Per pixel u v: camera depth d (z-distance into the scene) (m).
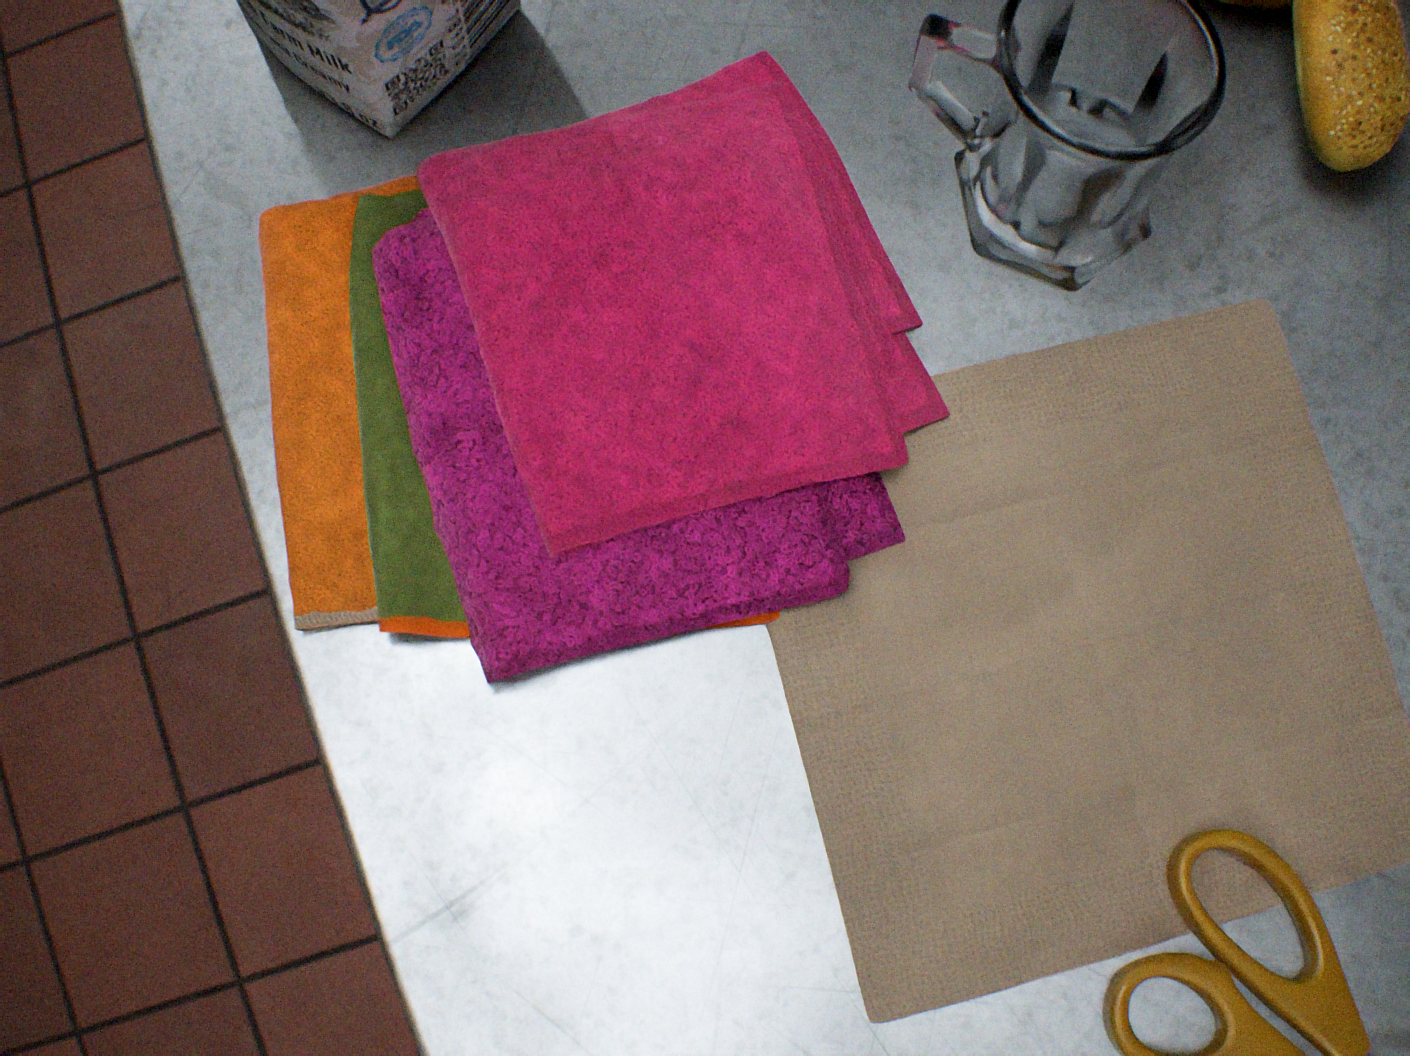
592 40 0.581
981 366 0.551
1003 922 0.507
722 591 0.522
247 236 0.563
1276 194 0.568
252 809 1.407
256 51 0.580
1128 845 0.513
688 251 0.527
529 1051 0.499
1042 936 0.506
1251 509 0.539
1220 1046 0.487
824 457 0.523
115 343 1.509
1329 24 0.508
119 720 1.424
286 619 0.531
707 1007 0.502
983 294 0.558
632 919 0.509
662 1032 0.500
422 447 0.520
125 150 1.557
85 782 1.411
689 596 0.522
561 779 0.519
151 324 1.513
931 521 0.538
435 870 0.512
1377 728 0.522
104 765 1.414
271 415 0.538
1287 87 0.579
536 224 0.525
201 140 0.572
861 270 0.550
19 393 1.497
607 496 0.511
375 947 1.380
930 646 0.528
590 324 0.517
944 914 0.508
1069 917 0.508
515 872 0.512
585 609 0.519
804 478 0.521
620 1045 0.499
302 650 0.528
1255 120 0.576
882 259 0.558
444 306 0.526
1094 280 0.560
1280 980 0.491
